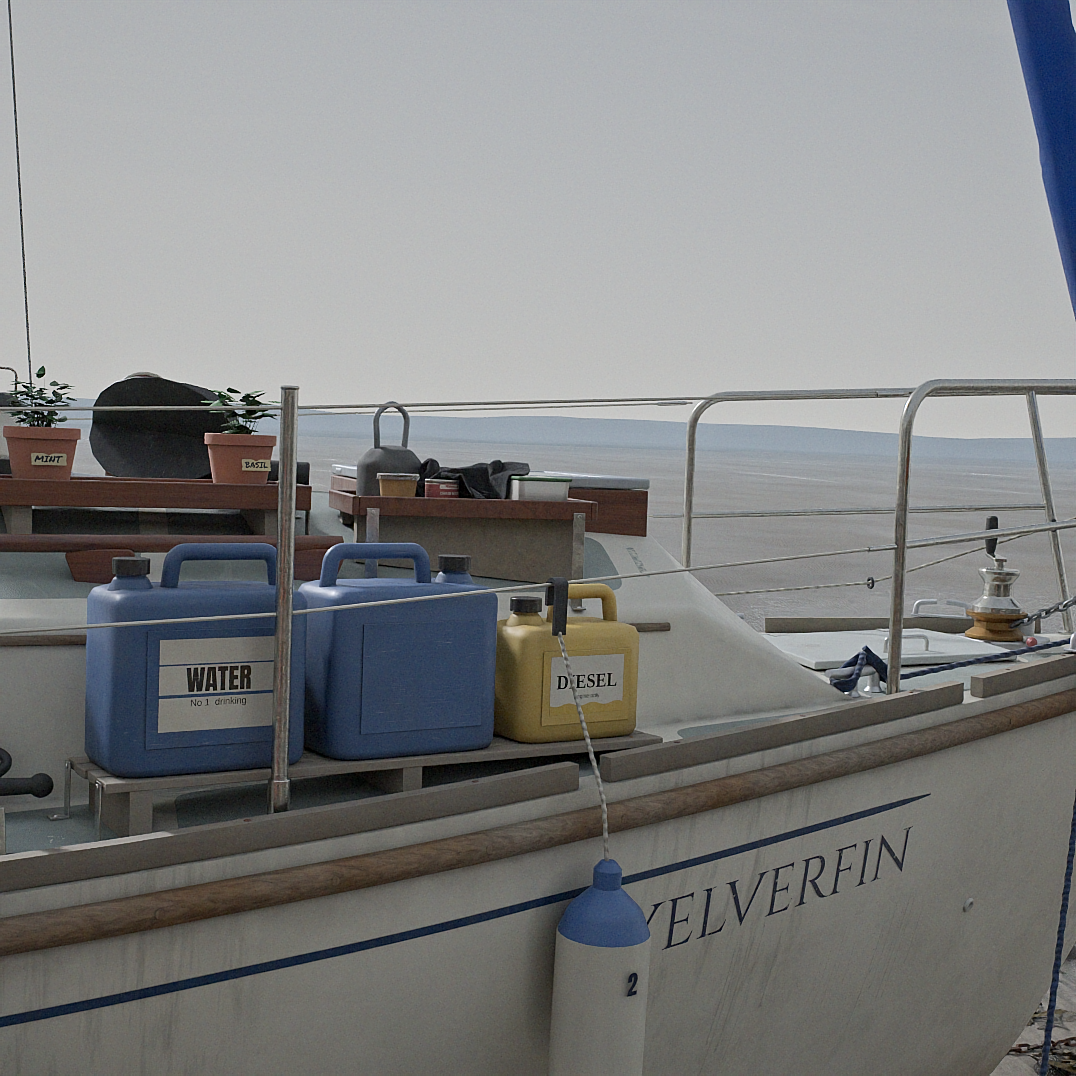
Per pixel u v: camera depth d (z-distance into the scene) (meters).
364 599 2.344
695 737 2.635
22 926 1.981
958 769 3.096
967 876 3.238
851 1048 3.193
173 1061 2.141
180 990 2.123
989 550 3.880
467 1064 2.450
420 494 2.918
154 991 2.101
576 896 2.487
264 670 2.264
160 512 2.855
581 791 2.464
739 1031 2.882
